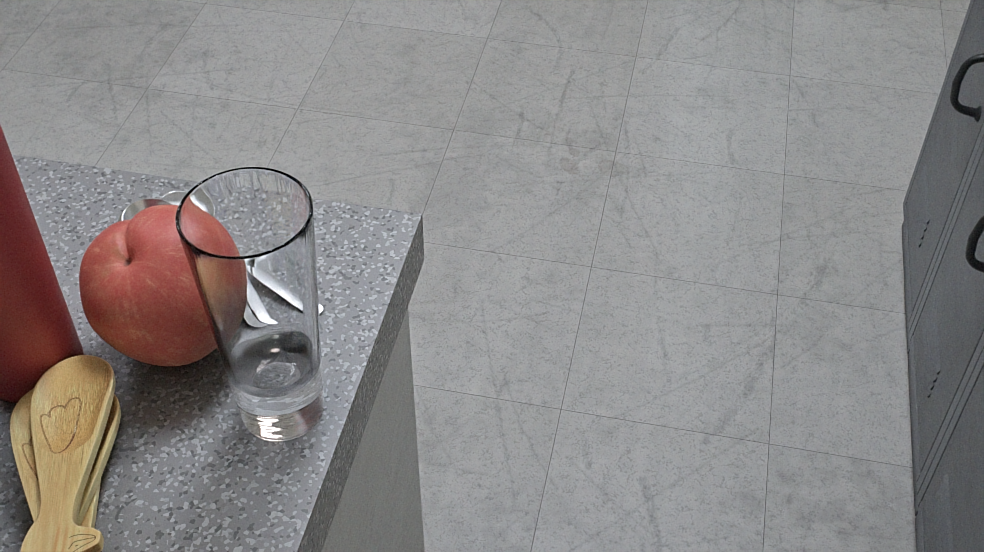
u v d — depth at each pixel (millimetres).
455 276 1968
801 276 1972
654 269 1982
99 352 651
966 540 1345
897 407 1781
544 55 2406
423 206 2088
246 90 2320
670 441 1735
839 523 1639
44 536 532
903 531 1630
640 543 1615
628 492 1673
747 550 1608
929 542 1506
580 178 2142
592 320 1901
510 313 1911
